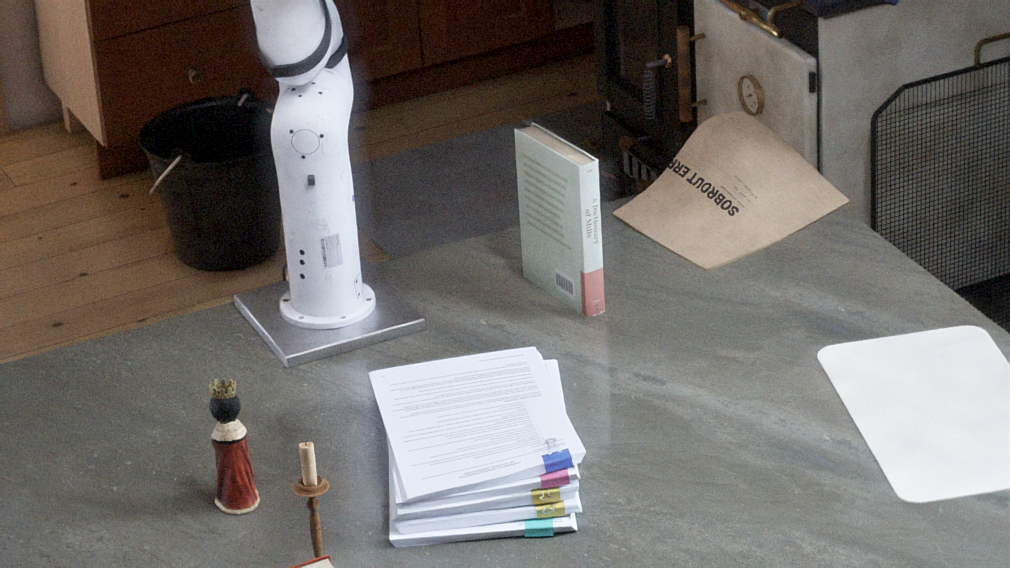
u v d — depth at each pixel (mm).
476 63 6474
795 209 3981
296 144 3632
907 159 4999
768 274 3857
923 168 5024
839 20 4803
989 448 3443
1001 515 3319
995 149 5083
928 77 4943
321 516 3396
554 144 3739
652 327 3748
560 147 3731
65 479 3497
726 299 3803
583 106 6344
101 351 3771
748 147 4011
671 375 3639
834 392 3581
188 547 3352
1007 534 3284
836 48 4825
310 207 3684
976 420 3500
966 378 3589
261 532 3372
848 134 4915
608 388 3619
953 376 3595
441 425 3441
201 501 3438
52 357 3764
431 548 3325
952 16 4911
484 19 6366
